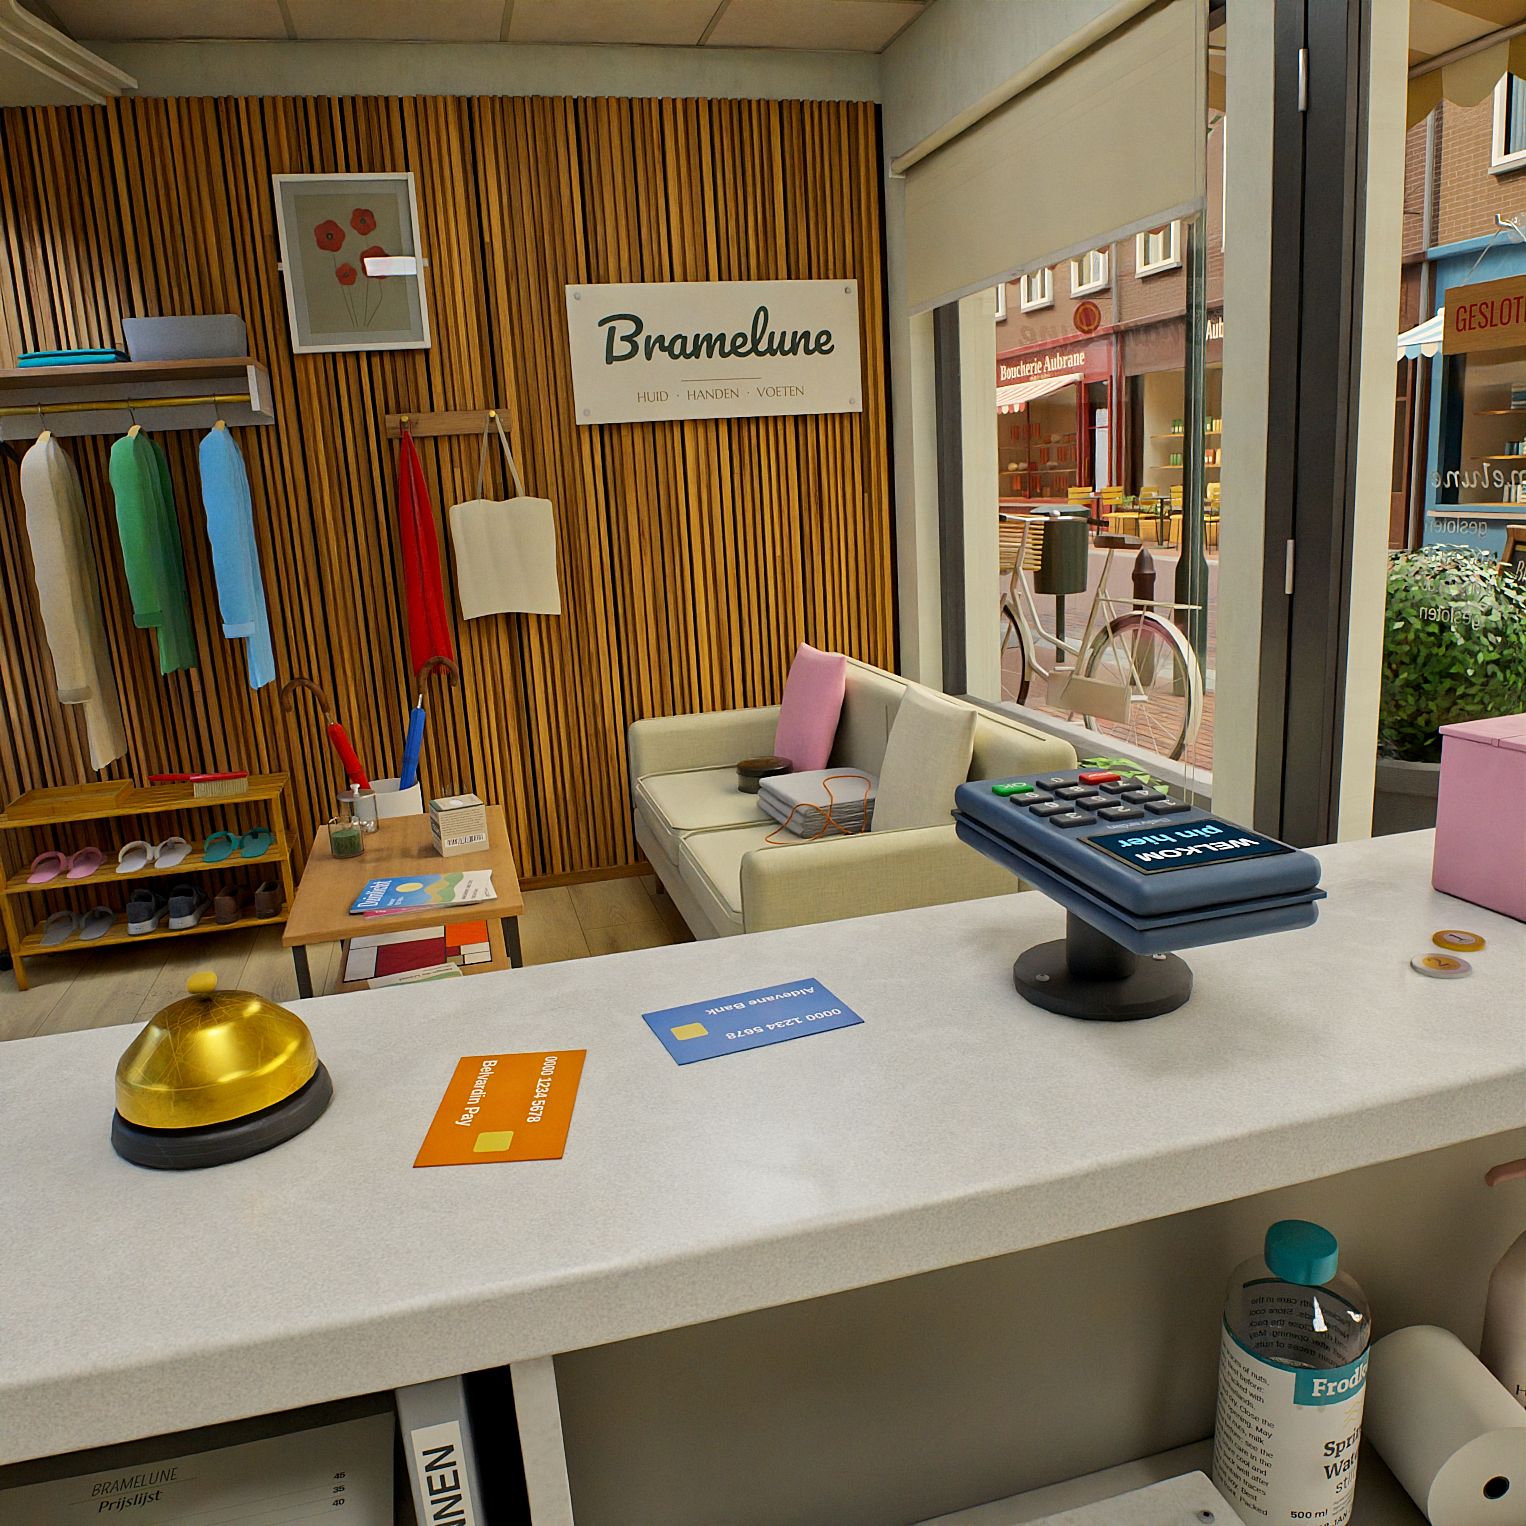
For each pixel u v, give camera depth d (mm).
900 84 3710
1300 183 2101
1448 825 626
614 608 4000
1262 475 2302
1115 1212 420
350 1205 412
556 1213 402
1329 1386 567
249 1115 452
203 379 3495
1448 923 597
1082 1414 661
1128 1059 482
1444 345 1844
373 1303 360
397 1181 425
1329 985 537
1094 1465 671
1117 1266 644
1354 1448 587
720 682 4129
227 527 3194
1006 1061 487
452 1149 443
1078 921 538
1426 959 551
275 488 3643
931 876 2507
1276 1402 576
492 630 3886
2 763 3607
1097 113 2654
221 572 3215
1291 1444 577
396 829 3251
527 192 3636
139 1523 463
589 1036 531
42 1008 3317
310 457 3635
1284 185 2143
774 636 4130
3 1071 525
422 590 3744
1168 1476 663
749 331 3860
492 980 598
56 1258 388
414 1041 535
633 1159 432
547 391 3788
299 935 2497
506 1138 449
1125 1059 483
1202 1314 667
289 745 3810
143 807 3446
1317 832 2278
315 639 3769
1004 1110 450
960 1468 646
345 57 3460
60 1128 473
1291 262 2150
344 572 3732
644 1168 426
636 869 4172
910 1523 646
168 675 3665
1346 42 1958
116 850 3728
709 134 3731
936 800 2684
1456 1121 454
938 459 3973
